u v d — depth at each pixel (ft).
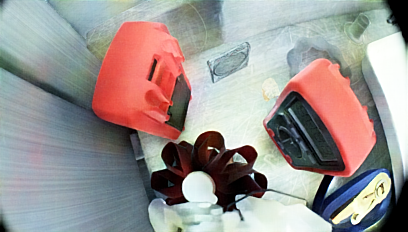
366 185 0.515
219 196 0.530
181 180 0.581
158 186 0.643
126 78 0.390
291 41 0.815
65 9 0.606
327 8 0.731
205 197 0.533
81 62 0.552
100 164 0.512
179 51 0.473
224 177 0.540
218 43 0.827
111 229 0.423
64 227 0.277
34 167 0.269
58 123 0.389
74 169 0.392
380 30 0.746
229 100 0.796
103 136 0.587
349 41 0.769
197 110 0.806
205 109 0.802
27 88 0.304
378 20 0.762
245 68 0.817
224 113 0.787
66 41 0.481
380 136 0.636
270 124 0.655
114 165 0.588
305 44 0.746
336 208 0.536
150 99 0.427
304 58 0.787
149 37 0.415
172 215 0.256
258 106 0.773
